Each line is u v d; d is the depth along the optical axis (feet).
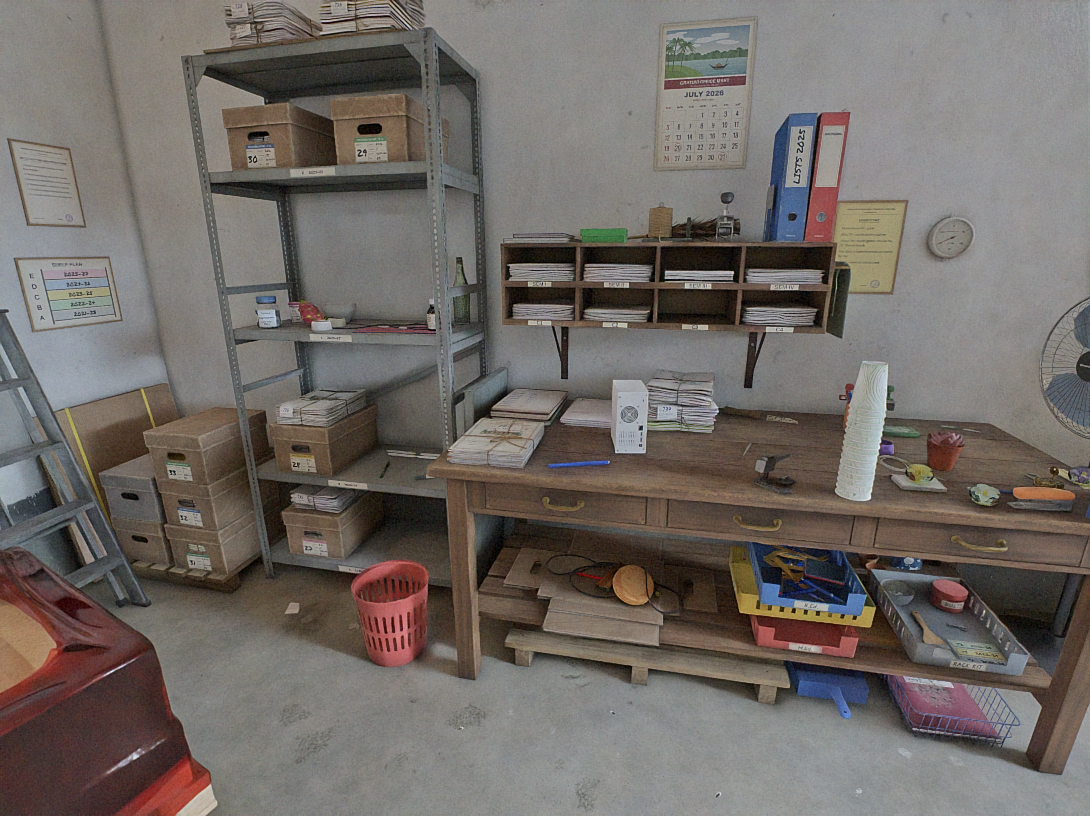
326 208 7.264
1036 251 5.621
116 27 7.212
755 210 6.123
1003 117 5.369
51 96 6.717
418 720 5.150
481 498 5.048
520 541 7.027
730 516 4.552
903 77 5.467
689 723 5.109
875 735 4.946
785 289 5.291
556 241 5.592
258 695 5.429
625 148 6.245
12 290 6.460
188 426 6.827
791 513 4.428
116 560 6.575
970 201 5.634
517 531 7.282
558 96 6.248
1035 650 5.774
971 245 5.665
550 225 6.676
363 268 7.386
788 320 5.441
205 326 8.233
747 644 5.140
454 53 5.581
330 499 7.048
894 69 5.466
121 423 7.780
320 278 7.573
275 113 5.641
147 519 7.052
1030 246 5.622
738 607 5.293
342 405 7.015
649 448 5.356
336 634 6.331
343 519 7.091
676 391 5.785
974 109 5.406
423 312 7.370
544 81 6.236
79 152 7.107
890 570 6.327
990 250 5.715
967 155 5.528
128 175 7.801
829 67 5.588
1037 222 5.549
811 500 4.211
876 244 5.931
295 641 6.209
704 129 5.996
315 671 5.758
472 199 6.799
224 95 7.141
